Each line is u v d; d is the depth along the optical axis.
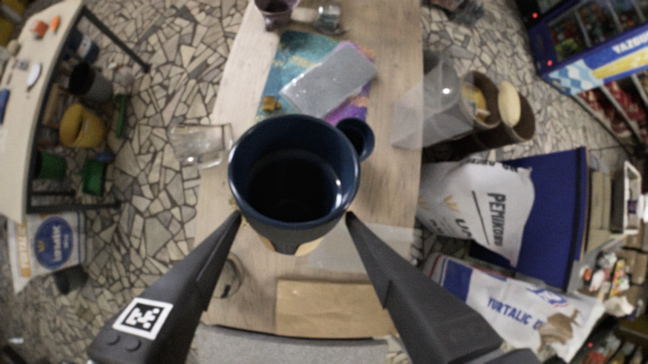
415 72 0.549
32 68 0.381
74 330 0.988
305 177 0.210
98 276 1.082
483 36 1.575
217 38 1.257
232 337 0.466
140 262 1.150
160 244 1.180
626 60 0.772
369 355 0.512
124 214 1.143
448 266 1.163
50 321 0.926
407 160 0.537
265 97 0.457
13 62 0.339
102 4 1.077
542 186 0.927
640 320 1.422
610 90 1.269
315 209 0.243
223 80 0.480
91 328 1.031
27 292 0.877
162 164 1.197
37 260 0.617
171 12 1.201
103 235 1.106
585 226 0.634
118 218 1.133
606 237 0.548
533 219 0.965
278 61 0.494
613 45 0.760
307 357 0.489
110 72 1.125
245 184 0.164
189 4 1.223
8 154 0.371
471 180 0.774
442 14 1.514
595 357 1.318
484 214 0.832
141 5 1.155
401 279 0.078
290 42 0.499
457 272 1.073
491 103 0.975
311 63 0.505
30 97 0.399
